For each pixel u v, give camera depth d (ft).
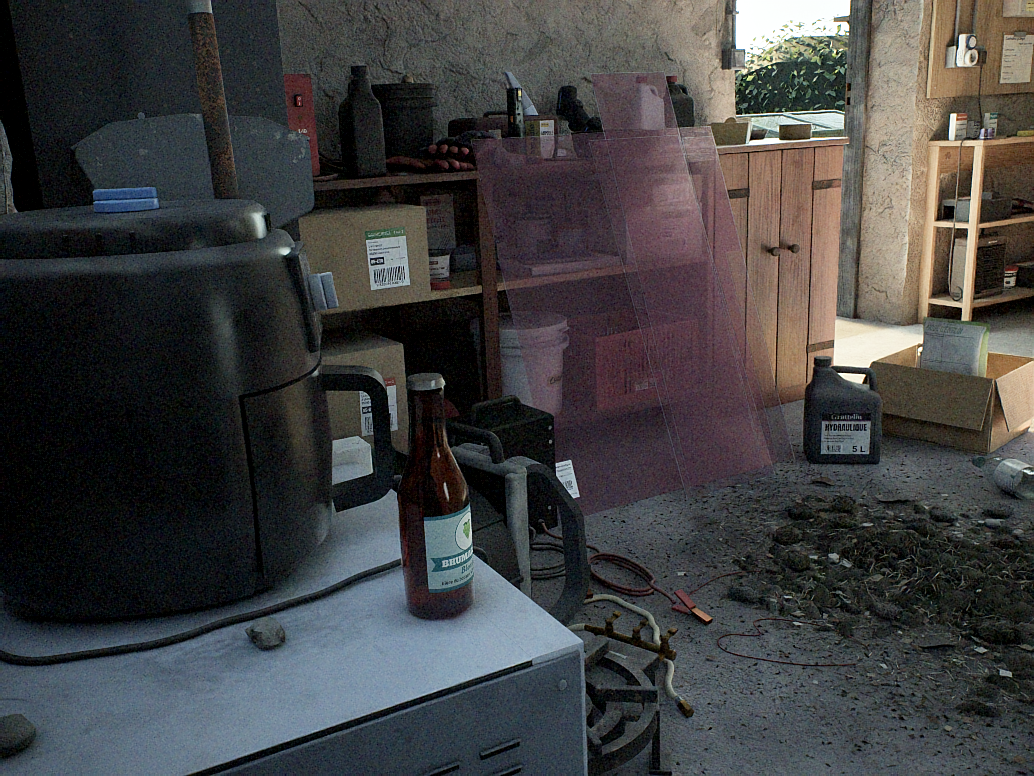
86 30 3.873
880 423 9.009
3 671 2.481
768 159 10.088
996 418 9.188
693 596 6.802
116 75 3.957
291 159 4.054
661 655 5.560
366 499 3.075
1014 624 6.145
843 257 15.283
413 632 2.567
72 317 2.444
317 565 2.986
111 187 3.684
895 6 13.901
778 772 4.978
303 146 4.110
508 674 2.390
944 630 6.235
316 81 9.549
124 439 2.503
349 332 8.828
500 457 5.759
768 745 5.189
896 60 14.028
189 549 2.610
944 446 9.494
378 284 7.792
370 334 8.690
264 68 4.239
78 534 2.547
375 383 2.989
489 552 5.559
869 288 15.075
